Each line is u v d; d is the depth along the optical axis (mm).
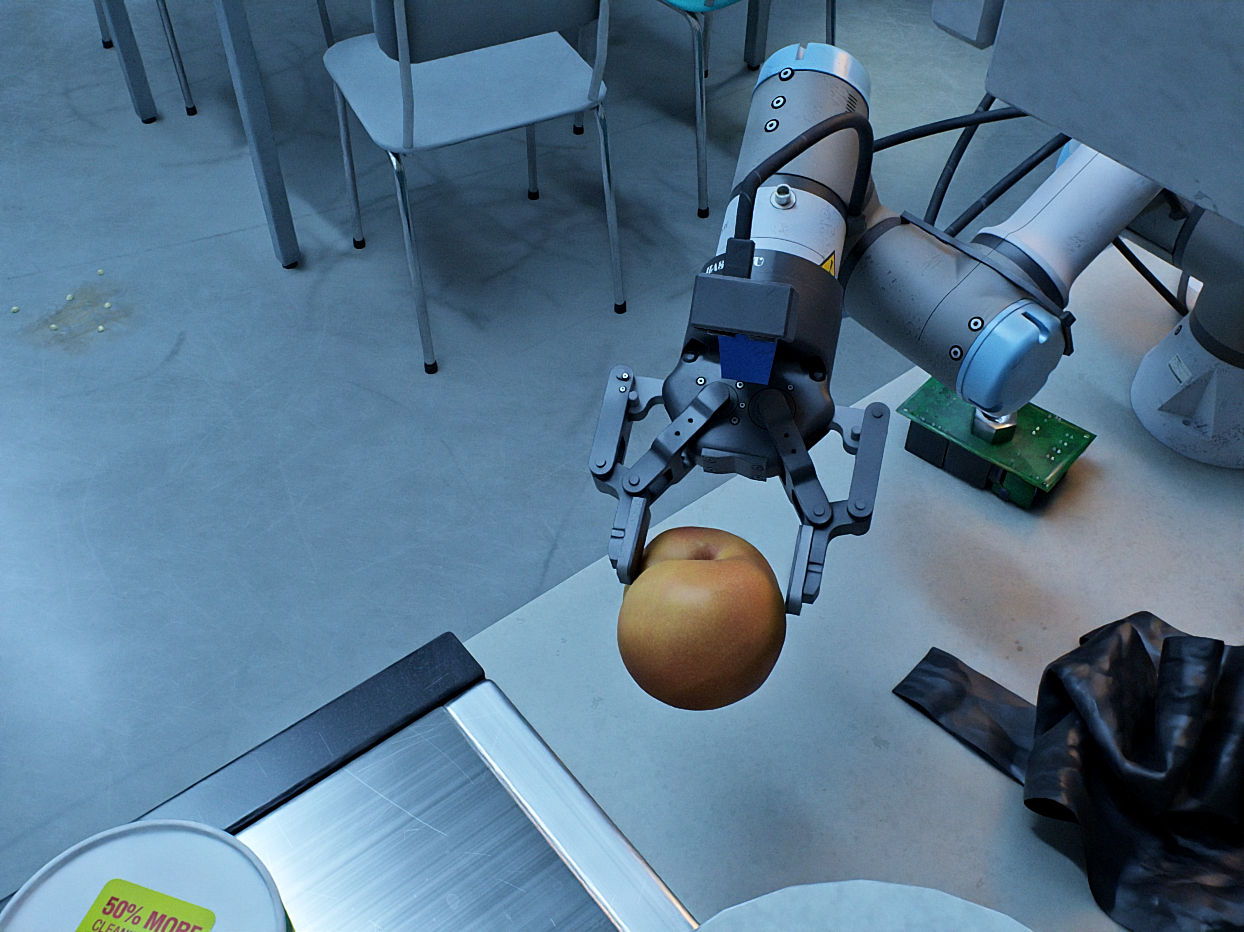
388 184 2771
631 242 2630
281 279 2539
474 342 2410
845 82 649
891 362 2376
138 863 286
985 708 792
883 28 3269
